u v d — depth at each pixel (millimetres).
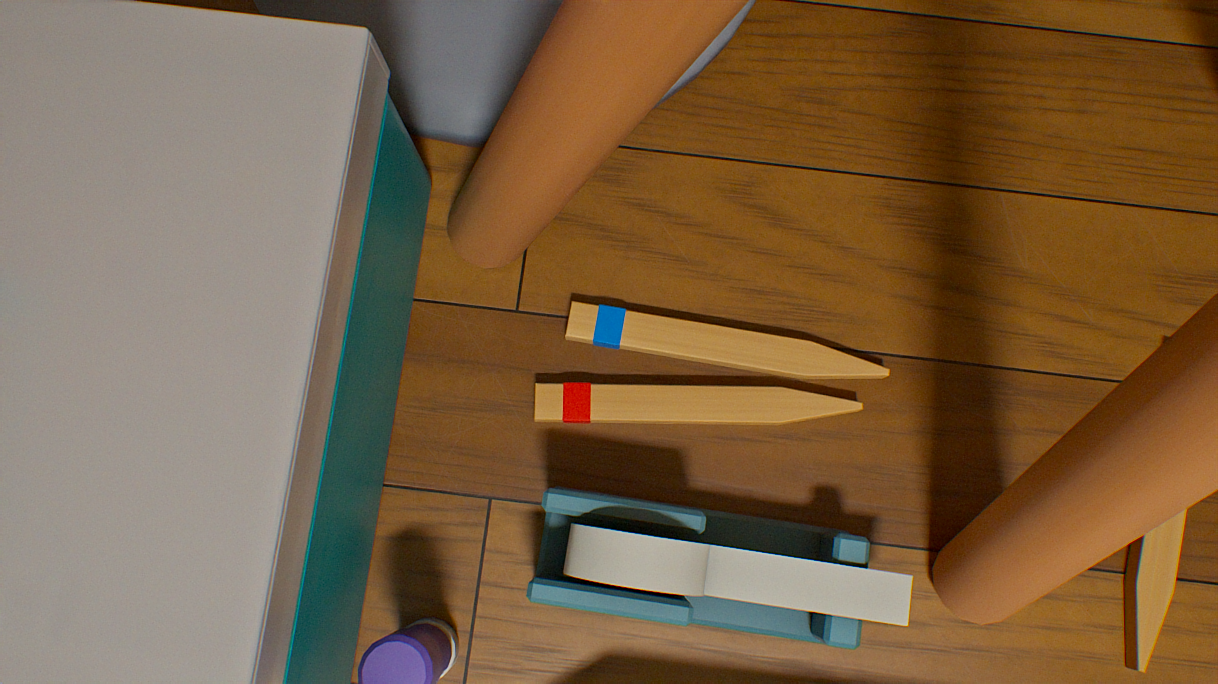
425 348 442
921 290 449
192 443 299
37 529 294
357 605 406
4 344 304
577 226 453
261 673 296
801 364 431
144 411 301
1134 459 265
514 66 440
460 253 437
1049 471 310
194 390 302
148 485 297
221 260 310
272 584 297
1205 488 262
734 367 439
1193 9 476
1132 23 474
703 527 380
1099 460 279
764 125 463
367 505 402
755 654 419
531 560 426
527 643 419
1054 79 469
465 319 445
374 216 360
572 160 309
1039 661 420
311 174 315
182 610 290
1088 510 295
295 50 323
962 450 436
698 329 434
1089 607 424
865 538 391
